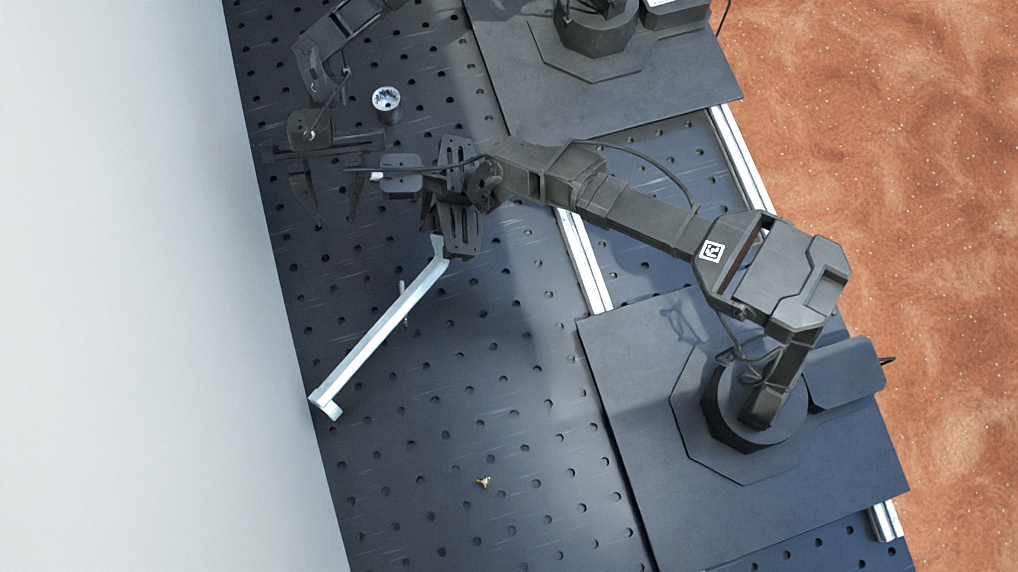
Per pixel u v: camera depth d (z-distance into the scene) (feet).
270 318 3.399
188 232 2.521
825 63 6.913
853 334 6.156
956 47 6.995
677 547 3.358
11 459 1.153
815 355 3.433
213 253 2.762
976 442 5.886
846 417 3.525
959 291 6.265
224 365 2.505
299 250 3.893
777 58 6.922
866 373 3.407
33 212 1.465
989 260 6.348
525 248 3.897
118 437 1.573
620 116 3.983
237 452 2.363
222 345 2.548
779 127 6.710
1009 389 6.012
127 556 1.443
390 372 3.711
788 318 2.182
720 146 4.048
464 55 4.228
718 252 2.334
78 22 1.967
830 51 6.953
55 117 1.682
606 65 4.040
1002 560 5.603
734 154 3.944
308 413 3.607
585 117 3.981
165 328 2.055
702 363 3.573
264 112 4.127
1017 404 5.974
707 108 4.089
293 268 3.906
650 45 4.079
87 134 1.855
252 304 3.140
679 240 2.411
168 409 1.905
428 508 3.525
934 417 5.950
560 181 2.603
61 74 1.773
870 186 6.547
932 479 5.804
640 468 3.462
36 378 1.308
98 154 1.898
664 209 2.476
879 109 6.776
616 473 3.572
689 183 4.004
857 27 7.040
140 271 1.985
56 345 1.418
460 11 4.315
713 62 4.084
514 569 3.445
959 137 6.701
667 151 4.057
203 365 2.289
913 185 6.553
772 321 2.198
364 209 3.958
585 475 3.570
